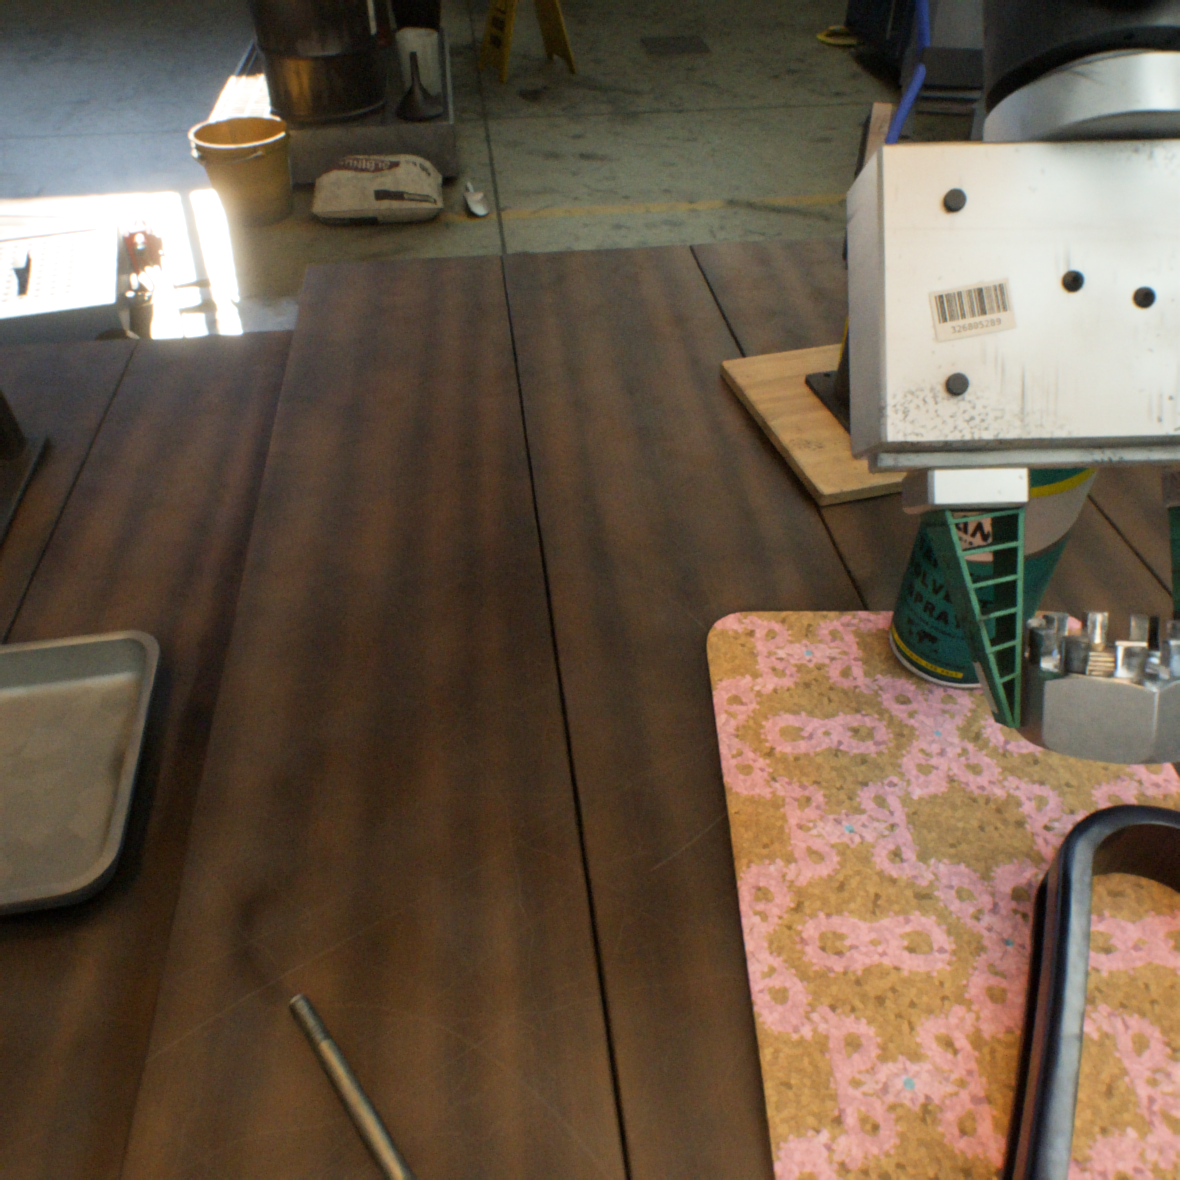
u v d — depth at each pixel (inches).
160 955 17.36
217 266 111.75
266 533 22.43
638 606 20.61
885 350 10.35
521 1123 13.12
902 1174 12.50
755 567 21.53
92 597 24.30
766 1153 12.85
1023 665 10.90
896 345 10.34
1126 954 14.69
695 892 15.66
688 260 33.33
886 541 22.19
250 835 16.46
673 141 143.23
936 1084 13.31
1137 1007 14.10
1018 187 10.29
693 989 14.49
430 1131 13.05
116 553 25.55
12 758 20.50
